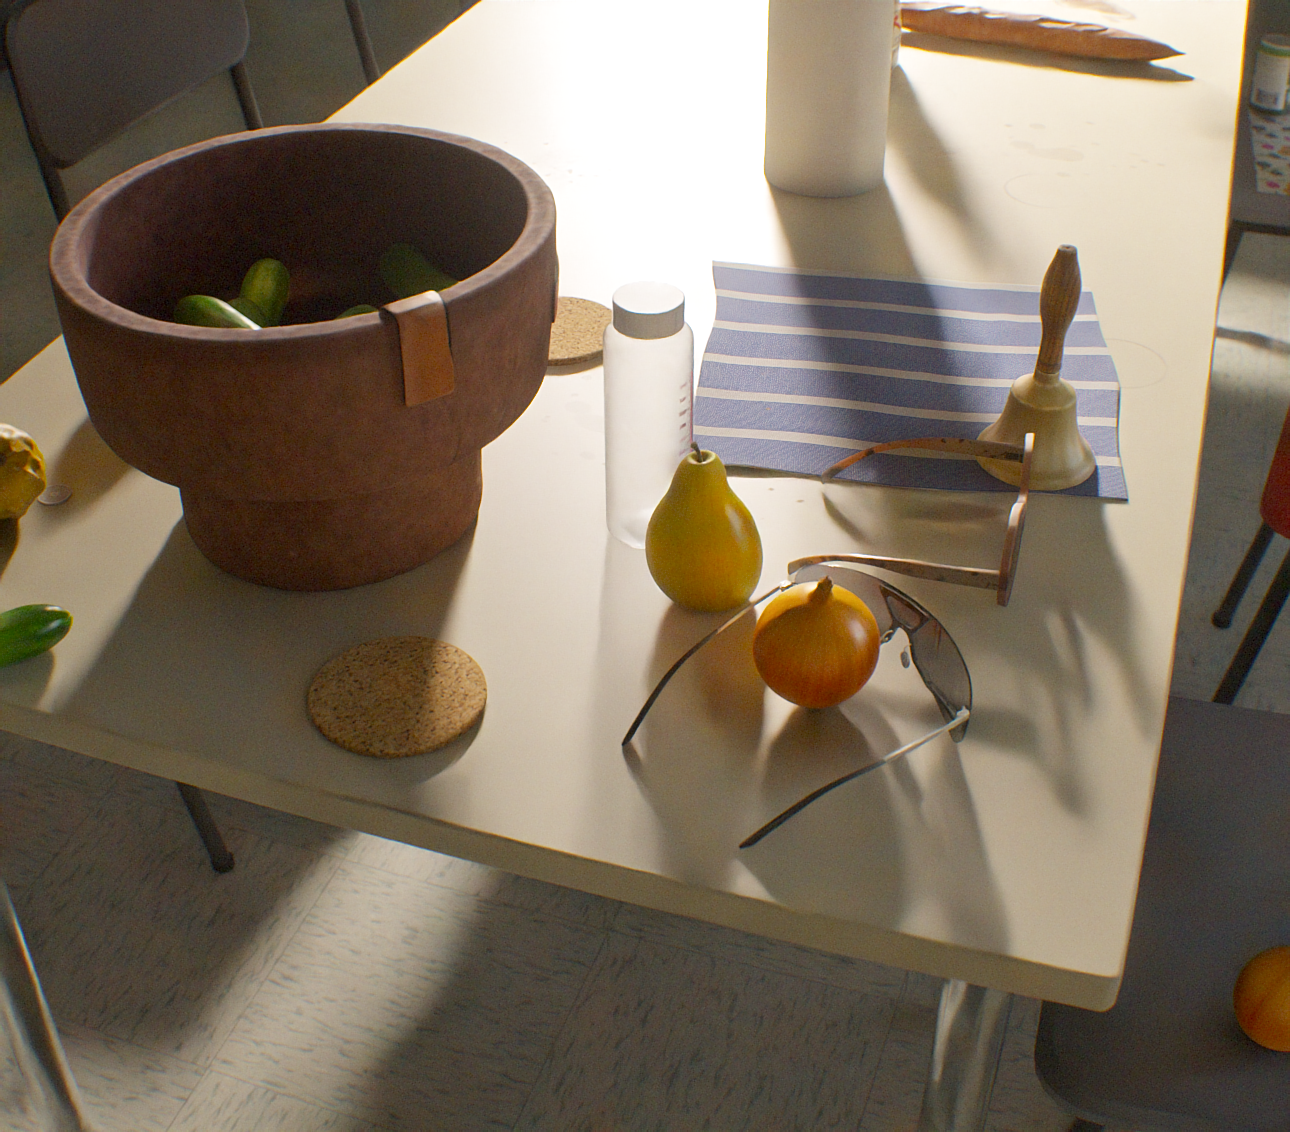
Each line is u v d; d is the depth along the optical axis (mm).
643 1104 1606
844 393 1249
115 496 1149
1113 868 864
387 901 1824
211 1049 1656
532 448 1194
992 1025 925
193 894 1829
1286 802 1302
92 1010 1692
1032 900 848
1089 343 1307
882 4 1440
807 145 1499
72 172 3418
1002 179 1560
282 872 1858
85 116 1934
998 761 932
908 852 878
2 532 1115
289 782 924
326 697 971
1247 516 2396
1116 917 837
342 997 1715
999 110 1698
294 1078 1629
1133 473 1163
